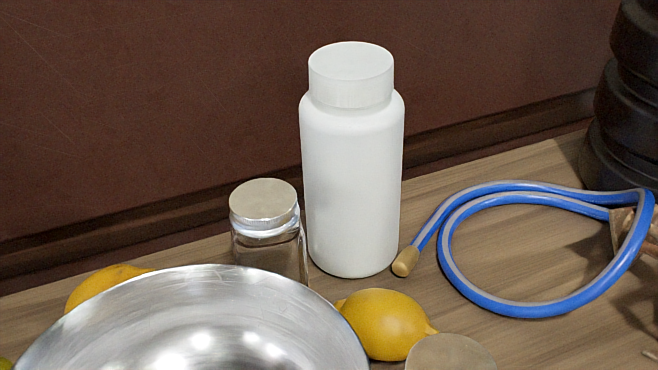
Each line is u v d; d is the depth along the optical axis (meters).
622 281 0.498
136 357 0.415
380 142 0.429
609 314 0.473
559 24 1.003
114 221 0.928
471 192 0.573
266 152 0.919
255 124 0.886
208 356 0.425
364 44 0.445
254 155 0.914
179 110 0.829
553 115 1.169
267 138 0.907
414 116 0.991
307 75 0.875
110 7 0.724
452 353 0.313
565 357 0.444
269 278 0.405
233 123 0.871
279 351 0.418
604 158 0.555
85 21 0.722
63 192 0.829
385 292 0.432
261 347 0.423
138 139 0.829
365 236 0.475
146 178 0.866
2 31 0.694
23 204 0.817
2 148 0.766
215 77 0.823
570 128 1.164
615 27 0.516
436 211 0.552
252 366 0.420
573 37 1.030
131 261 0.528
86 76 0.757
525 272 0.508
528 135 1.153
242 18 0.793
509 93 1.043
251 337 0.425
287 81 0.868
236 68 0.828
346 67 0.419
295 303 0.402
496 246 0.532
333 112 0.423
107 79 0.769
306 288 0.393
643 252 0.491
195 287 0.416
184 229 0.977
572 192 0.566
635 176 0.532
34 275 0.900
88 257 0.930
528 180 0.584
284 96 0.879
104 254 0.931
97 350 0.400
